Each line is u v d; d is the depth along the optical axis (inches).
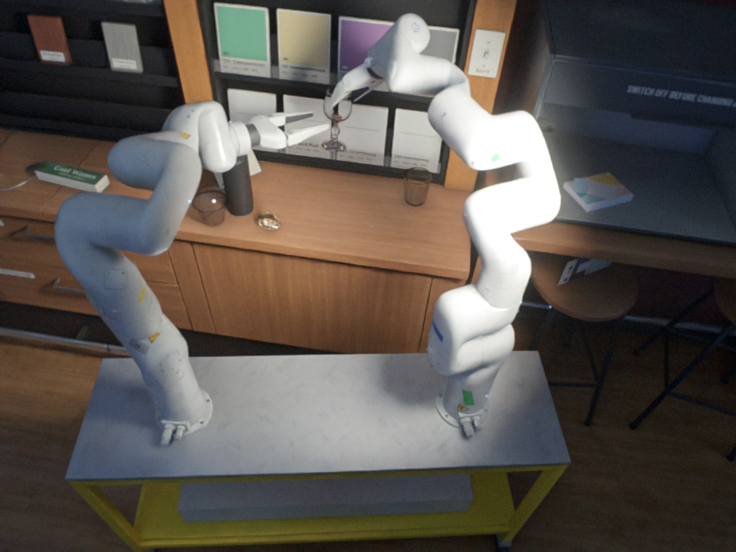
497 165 36.16
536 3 52.53
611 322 91.34
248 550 66.27
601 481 74.43
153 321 37.79
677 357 89.12
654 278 82.92
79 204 32.28
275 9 56.75
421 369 53.82
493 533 62.29
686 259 53.32
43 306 75.18
